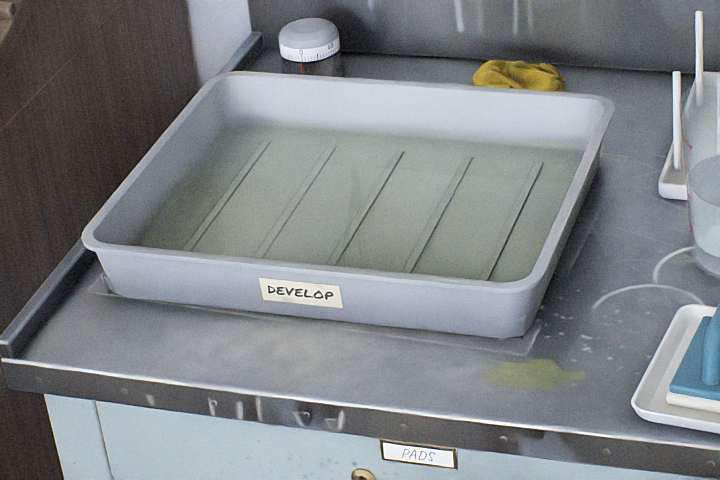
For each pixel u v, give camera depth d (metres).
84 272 1.626
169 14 1.995
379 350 1.481
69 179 1.809
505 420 1.387
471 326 1.475
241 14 2.039
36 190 1.746
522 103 1.709
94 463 1.597
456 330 1.483
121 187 1.625
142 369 1.489
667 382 1.400
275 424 1.462
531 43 1.882
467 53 1.913
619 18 1.834
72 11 1.780
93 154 1.854
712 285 1.514
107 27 1.856
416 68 1.910
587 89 1.834
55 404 1.573
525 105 1.709
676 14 1.811
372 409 1.420
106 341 1.529
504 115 1.720
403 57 1.935
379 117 1.764
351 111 1.771
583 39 1.860
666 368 1.415
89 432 1.578
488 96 1.717
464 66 1.904
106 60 1.861
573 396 1.404
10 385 1.535
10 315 1.719
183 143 1.722
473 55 1.912
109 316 1.561
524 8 1.863
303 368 1.470
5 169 1.685
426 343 1.483
